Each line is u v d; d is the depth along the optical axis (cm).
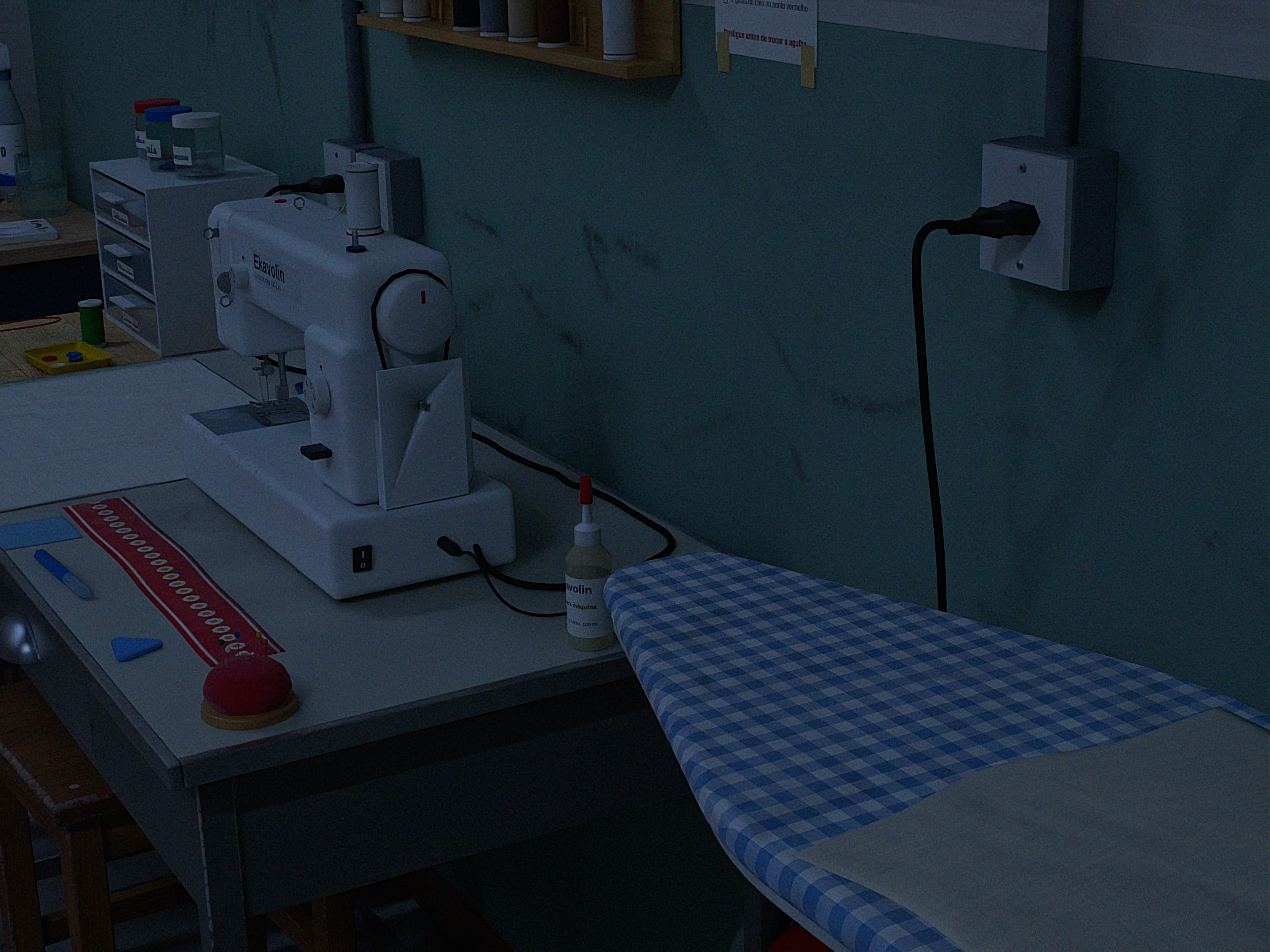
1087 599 143.1
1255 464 127.0
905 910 99.0
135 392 234.9
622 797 166.8
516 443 213.3
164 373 242.5
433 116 225.4
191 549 185.3
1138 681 123.6
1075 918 97.8
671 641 131.3
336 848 154.9
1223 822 106.5
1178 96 127.3
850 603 136.7
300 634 165.6
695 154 178.6
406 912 269.6
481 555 174.0
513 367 218.6
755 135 169.8
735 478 182.2
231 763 145.5
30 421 224.8
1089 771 112.3
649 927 213.1
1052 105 134.2
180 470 206.8
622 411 198.7
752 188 171.6
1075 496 142.4
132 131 328.0
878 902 99.8
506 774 160.7
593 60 180.2
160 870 282.0
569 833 226.7
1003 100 141.8
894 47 151.4
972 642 129.9
